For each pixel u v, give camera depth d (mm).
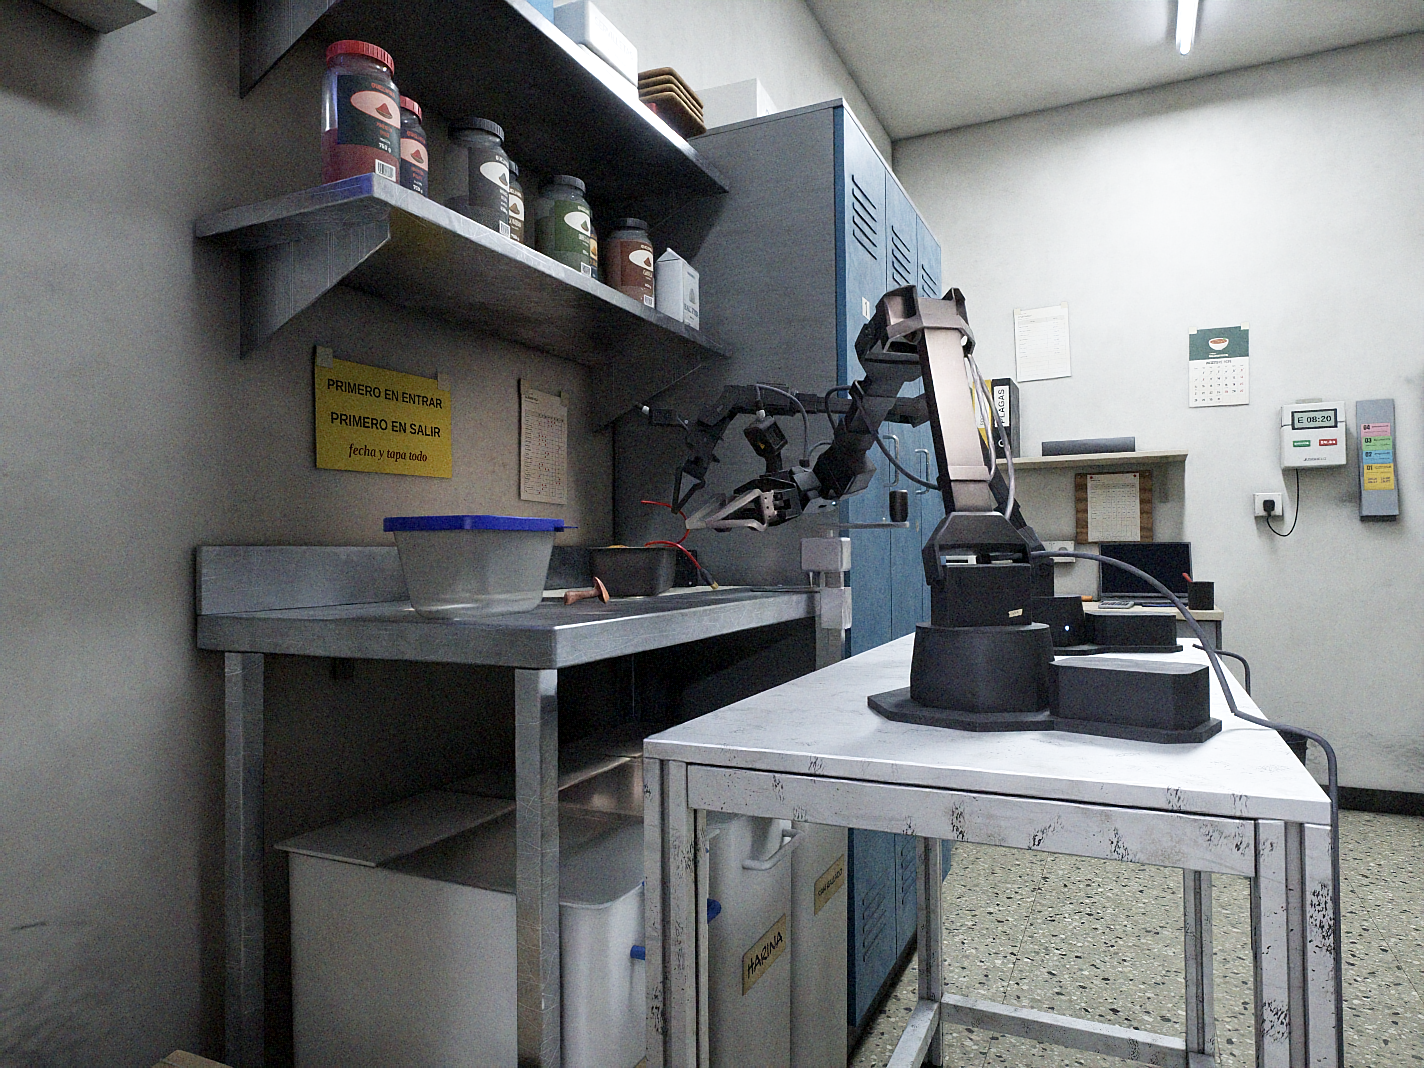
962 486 891
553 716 854
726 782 726
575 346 1620
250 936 1016
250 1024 1014
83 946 932
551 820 849
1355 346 3325
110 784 959
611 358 1723
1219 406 3512
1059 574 3757
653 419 1486
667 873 753
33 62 904
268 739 1132
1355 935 2244
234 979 1012
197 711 1048
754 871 1183
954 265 3957
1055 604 1346
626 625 939
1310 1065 556
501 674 1544
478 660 862
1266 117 3455
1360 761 3304
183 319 1041
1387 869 2696
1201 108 3550
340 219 995
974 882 2628
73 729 927
